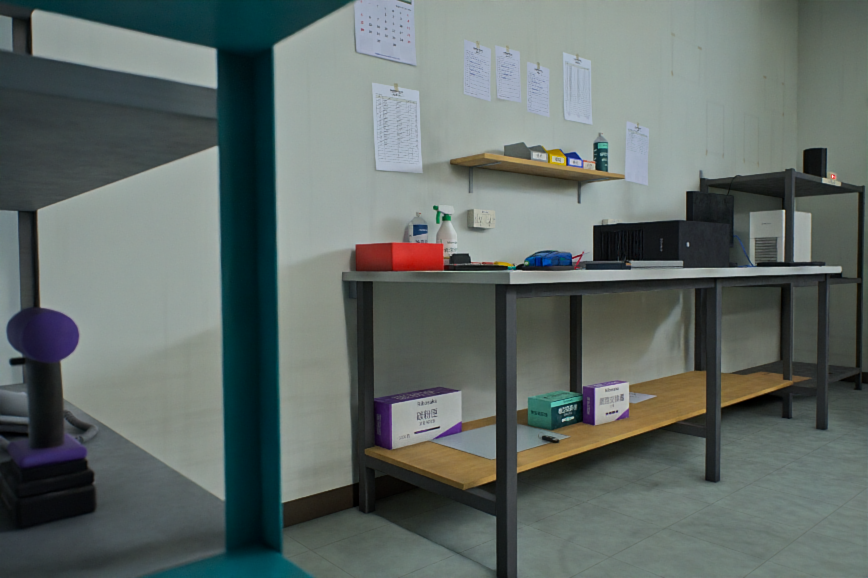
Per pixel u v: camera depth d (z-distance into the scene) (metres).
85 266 1.650
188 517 0.690
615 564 1.768
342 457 2.175
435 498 2.282
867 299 4.375
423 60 2.368
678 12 3.550
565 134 2.923
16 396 1.023
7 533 0.652
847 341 4.472
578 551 1.850
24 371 1.518
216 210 1.872
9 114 0.567
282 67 1.998
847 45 4.419
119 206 1.700
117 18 0.456
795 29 4.620
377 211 2.247
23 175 0.935
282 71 1.999
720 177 3.918
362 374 2.131
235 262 0.540
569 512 2.143
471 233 2.549
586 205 3.039
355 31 2.169
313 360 2.094
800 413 3.535
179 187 1.801
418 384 2.387
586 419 2.445
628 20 3.233
